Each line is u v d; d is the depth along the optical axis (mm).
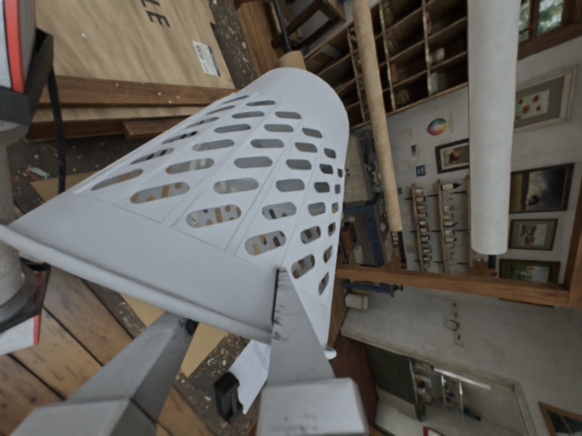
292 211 372
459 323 2738
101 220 90
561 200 1997
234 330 80
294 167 412
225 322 78
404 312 3188
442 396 4242
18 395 825
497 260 2548
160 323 76
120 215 93
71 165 412
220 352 650
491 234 777
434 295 3257
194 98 498
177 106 479
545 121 1824
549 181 1984
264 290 101
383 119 827
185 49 506
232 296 91
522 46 1796
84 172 426
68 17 345
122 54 401
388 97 2367
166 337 70
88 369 983
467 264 2756
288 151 155
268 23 2297
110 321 1056
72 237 84
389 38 1744
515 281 750
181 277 85
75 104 335
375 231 2598
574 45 1597
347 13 2247
